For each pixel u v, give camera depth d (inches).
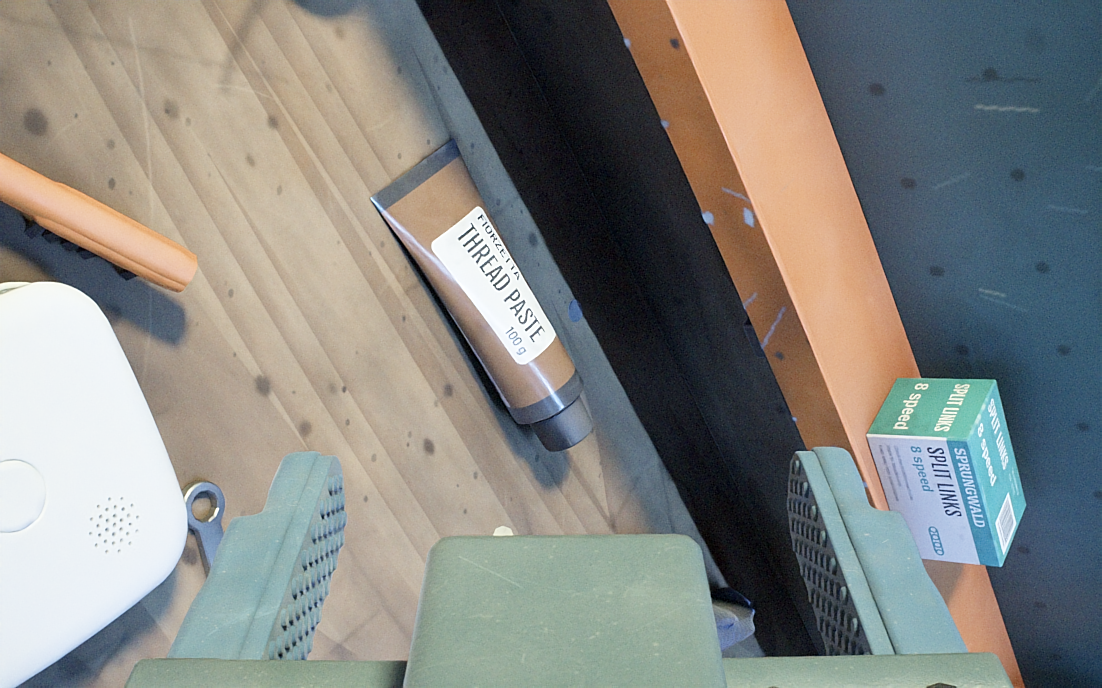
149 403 16.93
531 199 23.38
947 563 25.08
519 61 23.09
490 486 22.48
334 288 19.57
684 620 4.80
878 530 7.87
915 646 6.71
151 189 16.94
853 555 7.66
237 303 18.10
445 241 20.81
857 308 21.61
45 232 15.59
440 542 5.38
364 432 20.07
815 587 8.34
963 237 21.10
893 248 22.07
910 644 6.73
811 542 8.48
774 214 19.25
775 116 19.29
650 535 5.40
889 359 22.70
